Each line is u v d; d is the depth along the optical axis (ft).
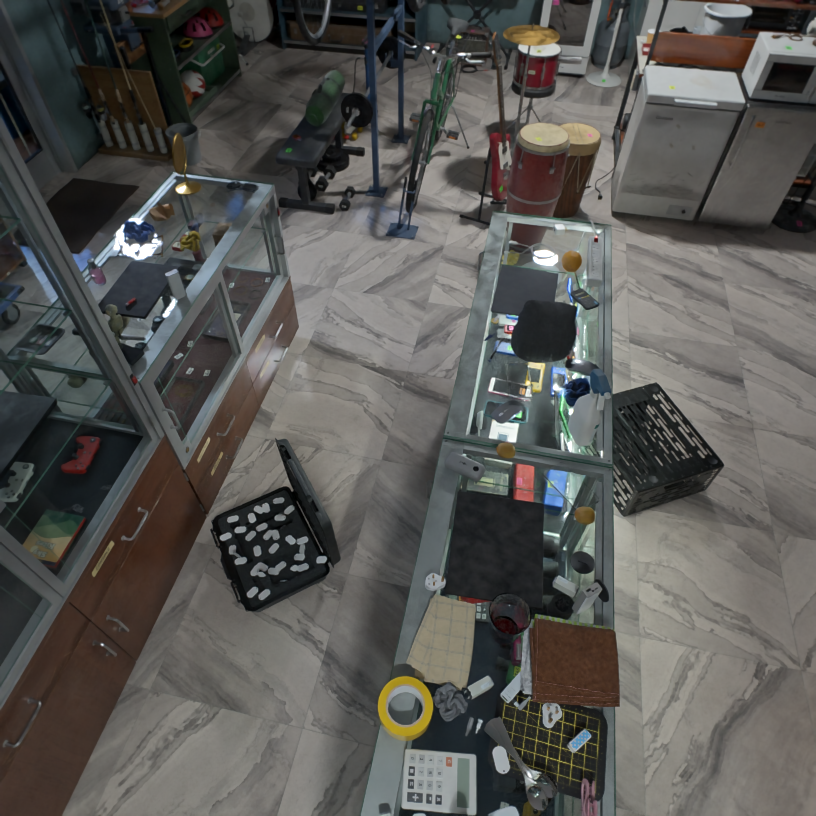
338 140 15.339
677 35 12.318
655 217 13.766
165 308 8.867
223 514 8.490
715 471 8.575
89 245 13.035
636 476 9.220
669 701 7.165
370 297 11.932
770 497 8.983
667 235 13.311
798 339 11.178
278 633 7.675
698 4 16.790
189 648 7.553
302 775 6.670
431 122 13.192
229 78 18.114
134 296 7.094
